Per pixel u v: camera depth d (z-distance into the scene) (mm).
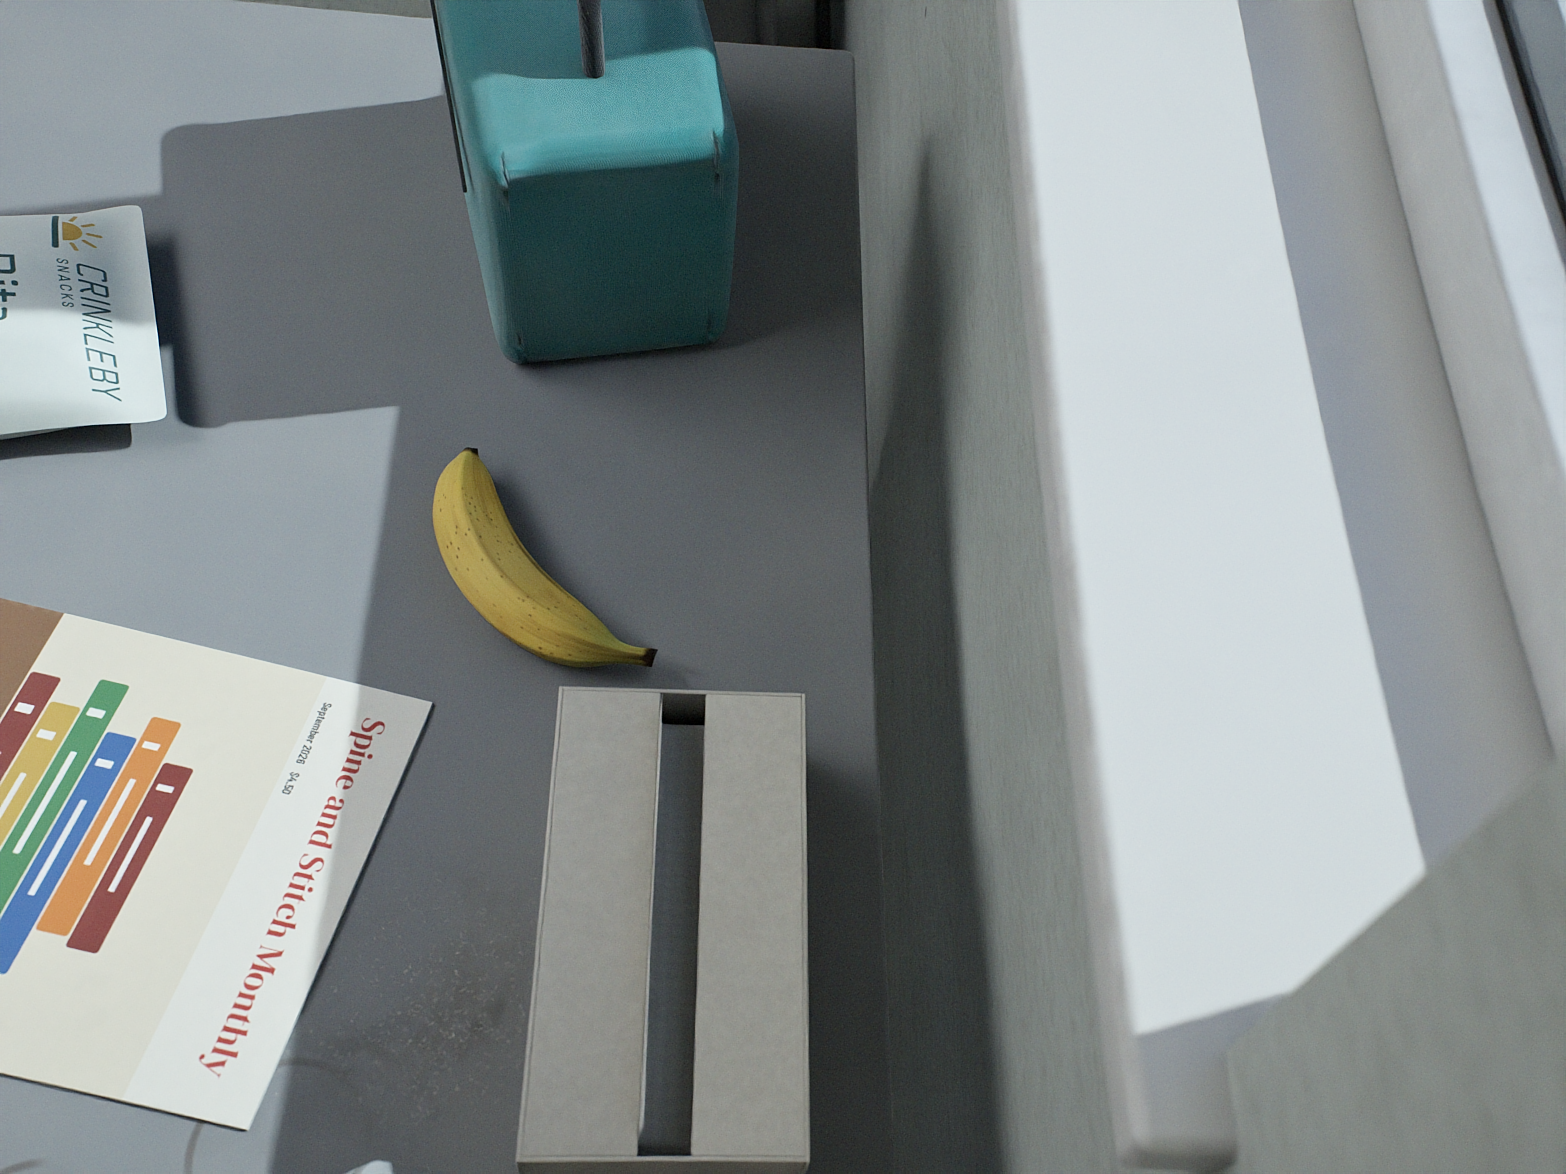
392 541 903
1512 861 338
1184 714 560
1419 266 675
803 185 1073
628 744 774
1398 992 386
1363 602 590
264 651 861
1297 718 563
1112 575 587
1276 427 630
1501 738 566
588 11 840
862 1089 768
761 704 791
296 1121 741
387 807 818
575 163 842
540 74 863
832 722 867
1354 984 410
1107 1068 516
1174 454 619
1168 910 522
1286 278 671
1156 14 749
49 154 1026
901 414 1274
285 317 978
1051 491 618
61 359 900
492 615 854
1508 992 338
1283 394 639
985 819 876
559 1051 697
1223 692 566
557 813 752
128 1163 728
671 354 990
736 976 720
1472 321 629
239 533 897
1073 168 694
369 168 1046
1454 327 642
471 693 858
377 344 974
